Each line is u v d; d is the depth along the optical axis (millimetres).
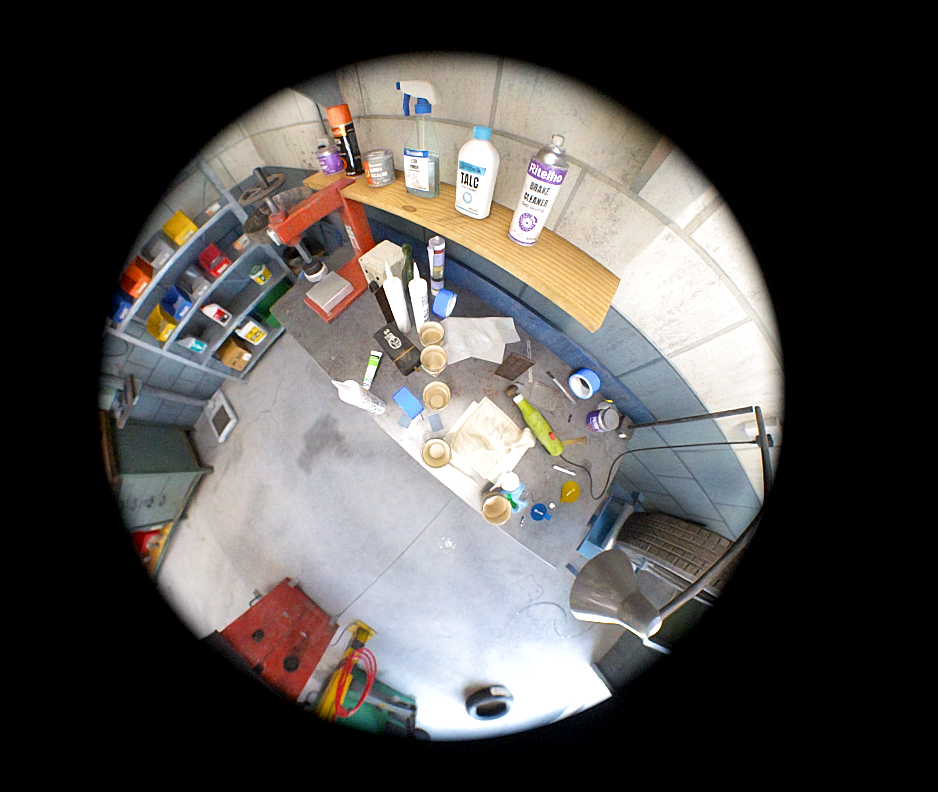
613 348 481
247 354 1383
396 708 628
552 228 356
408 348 612
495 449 569
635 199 198
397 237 702
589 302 305
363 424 1435
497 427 591
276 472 1327
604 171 196
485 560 1202
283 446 1380
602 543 635
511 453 577
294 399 1475
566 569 1163
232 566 1088
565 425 599
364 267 599
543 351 662
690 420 341
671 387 398
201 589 960
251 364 1441
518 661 944
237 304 1146
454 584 1156
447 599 1124
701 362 288
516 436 576
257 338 1426
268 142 512
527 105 168
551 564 490
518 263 322
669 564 302
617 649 845
